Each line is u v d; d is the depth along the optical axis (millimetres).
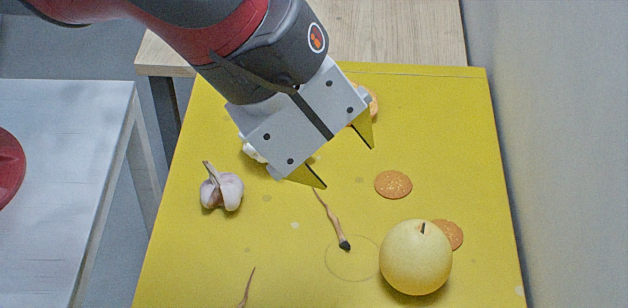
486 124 997
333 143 964
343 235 845
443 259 754
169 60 1243
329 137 602
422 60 1258
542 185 781
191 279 805
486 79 1067
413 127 990
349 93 587
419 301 790
